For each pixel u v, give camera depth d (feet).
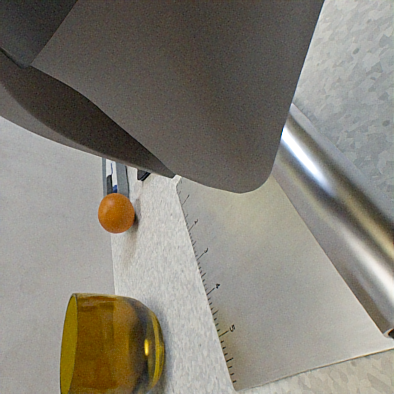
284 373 0.414
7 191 1.429
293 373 0.402
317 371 0.378
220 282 0.576
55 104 0.201
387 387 0.313
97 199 1.635
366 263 0.276
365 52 0.388
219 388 0.539
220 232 0.602
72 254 1.312
